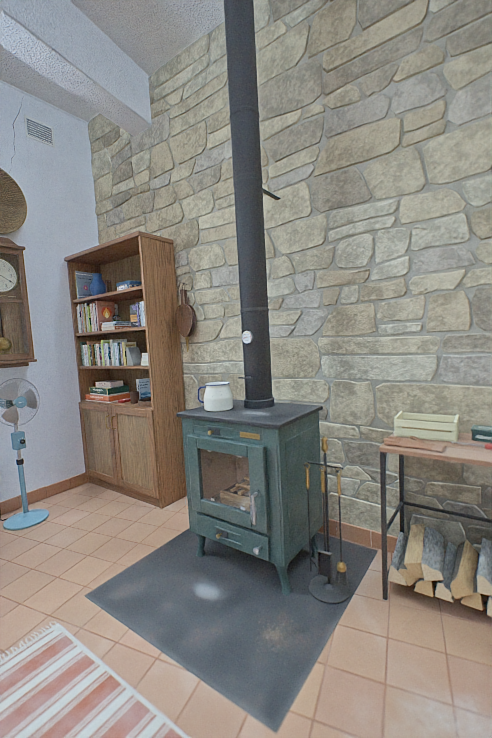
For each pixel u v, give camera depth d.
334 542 2.018
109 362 2.812
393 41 1.657
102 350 2.846
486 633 1.363
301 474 1.690
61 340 2.946
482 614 1.455
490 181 1.497
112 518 2.451
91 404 2.921
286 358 2.176
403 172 1.686
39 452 2.813
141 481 2.637
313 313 2.041
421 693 1.151
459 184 1.571
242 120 1.733
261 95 2.081
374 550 1.923
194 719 1.111
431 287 1.669
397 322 1.786
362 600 1.571
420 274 1.702
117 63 2.331
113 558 1.986
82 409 3.018
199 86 2.348
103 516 2.487
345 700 1.143
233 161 1.792
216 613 1.539
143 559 1.957
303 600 1.587
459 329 1.622
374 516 1.950
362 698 1.147
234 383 2.440
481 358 1.582
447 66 1.542
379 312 1.822
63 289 2.955
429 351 1.710
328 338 1.996
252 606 1.568
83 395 3.062
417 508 1.814
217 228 2.382
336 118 1.846
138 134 2.740
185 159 2.479
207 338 2.537
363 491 1.973
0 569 1.938
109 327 2.764
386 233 1.764
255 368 1.846
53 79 2.123
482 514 1.642
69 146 2.981
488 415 1.590
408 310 1.741
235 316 2.385
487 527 1.648
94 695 1.202
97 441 2.940
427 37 1.574
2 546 2.171
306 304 2.062
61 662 1.336
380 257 1.793
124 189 2.898
